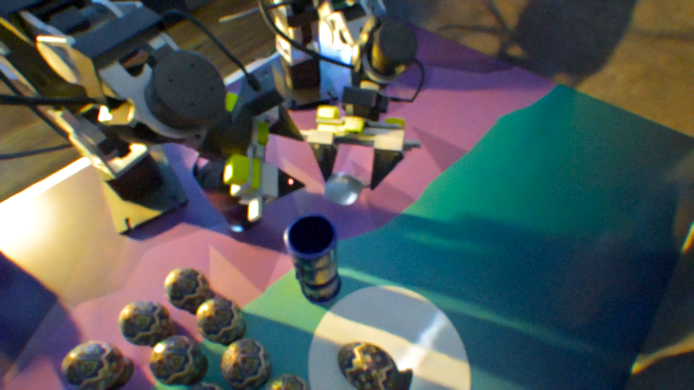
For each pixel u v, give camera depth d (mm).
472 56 913
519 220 615
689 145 705
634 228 597
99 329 527
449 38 963
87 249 609
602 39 723
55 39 300
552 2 744
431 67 891
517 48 853
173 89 295
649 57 688
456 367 480
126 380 479
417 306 531
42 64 470
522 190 653
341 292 548
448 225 613
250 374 411
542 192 648
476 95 819
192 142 391
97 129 529
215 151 402
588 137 727
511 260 570
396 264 573
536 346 492
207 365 488
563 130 742
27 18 319
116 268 586
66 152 1778
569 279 548
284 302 542
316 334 512
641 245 578
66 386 482
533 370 474
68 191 689
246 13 555
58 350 511
